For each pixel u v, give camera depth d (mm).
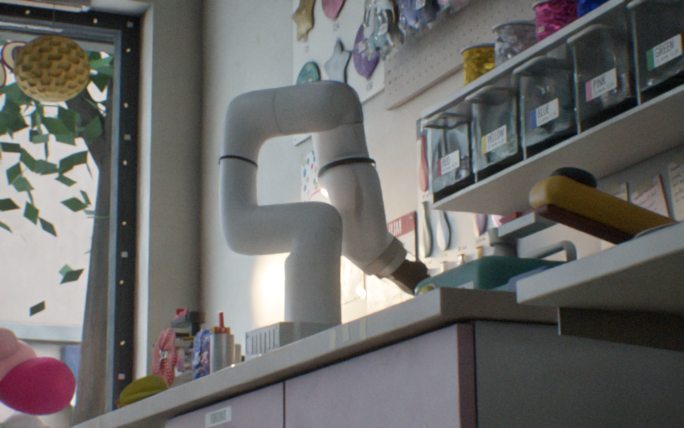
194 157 4344
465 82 2785
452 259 3009
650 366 1779
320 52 3665
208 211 4255
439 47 3119
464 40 3030
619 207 1870
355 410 1903
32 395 3869
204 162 4321
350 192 2533
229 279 4066
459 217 3000
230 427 2258
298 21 3782
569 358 1743
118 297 4282
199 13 4454
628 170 2539
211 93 4325
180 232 4277
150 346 4171
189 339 3259
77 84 3876
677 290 1486
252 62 4072
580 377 1743
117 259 4307
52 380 3876
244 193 2485
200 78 4407
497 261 2098
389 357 1837
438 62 3158
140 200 4336
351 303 3406
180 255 4261
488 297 1714
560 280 1482
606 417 1743
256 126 2509
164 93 4357
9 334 3941
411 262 2615
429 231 3094
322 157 2583
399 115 3290
